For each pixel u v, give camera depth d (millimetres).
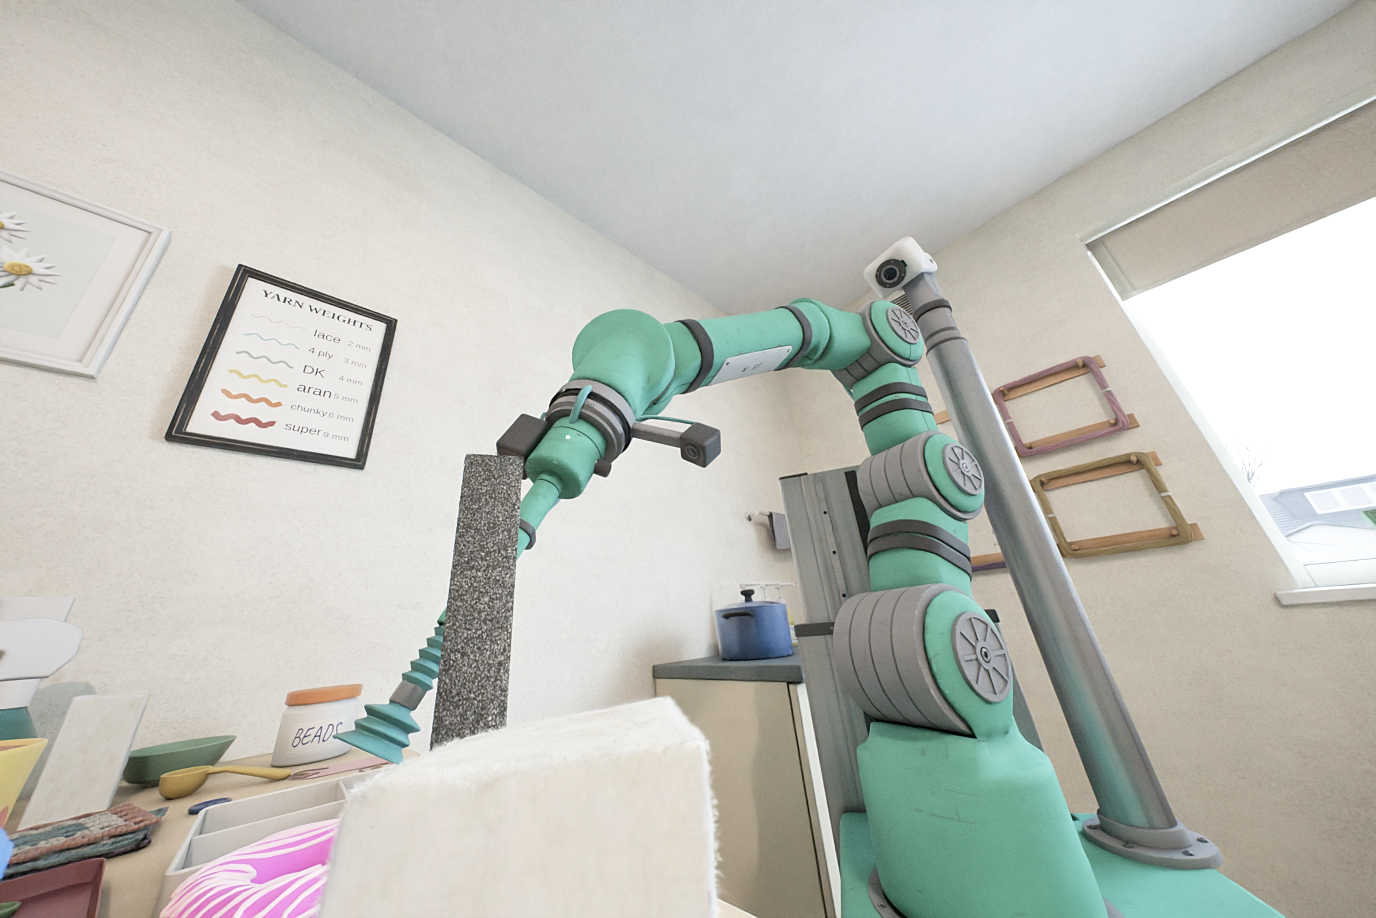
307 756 538
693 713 973
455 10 1023
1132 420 1279
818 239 1728
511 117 1241
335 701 574
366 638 748
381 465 856
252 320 784
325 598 730
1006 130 1386
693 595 1306
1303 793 963
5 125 667
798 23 1096
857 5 1072
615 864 56
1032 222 1596
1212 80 1297
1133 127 1410
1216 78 1293
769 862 775
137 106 789
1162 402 1252
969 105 1308
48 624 469
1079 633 441
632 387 330
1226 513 1125
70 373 622
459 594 167
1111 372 1347
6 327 595
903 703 361
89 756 418
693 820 59
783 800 781
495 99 1197
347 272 941
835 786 526
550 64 1134
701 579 1352
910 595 385
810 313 491
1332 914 910
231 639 642
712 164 1413
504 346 1153
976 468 478
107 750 426
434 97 1181
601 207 1524
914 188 1552
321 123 1020
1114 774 401
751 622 1015
